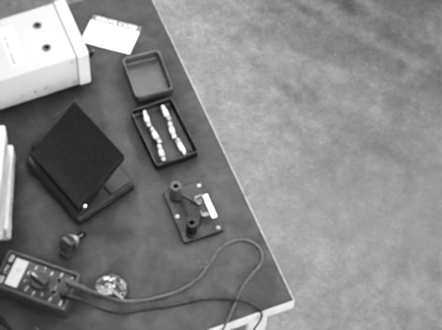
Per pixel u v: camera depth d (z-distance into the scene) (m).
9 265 1.933
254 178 2.988
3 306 1.932
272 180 2.987
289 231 2.905
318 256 2.868
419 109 3.133
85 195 1.998
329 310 2.785
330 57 3.221
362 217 2.935
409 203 2.964
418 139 3.077
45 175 2.058
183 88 2.201
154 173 2.092
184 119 2.161
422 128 3.098
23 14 2.165
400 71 3.204
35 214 2.035
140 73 2.213
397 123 3.104
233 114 3.099
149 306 1.944
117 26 2.279
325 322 2.767
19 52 2.113
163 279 1.974
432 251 2.887
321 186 2.982
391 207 2.955
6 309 1.929
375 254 2.876
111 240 2.012
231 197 2.070
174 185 2.035
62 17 2.160
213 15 3.290
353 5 3.334
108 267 1.982
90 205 2.027
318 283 2.826
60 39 2.133
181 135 2.136
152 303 1.947
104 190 2.045
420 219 2.938
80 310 1.934
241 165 3.009
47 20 2.158
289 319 2.768
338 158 3.033
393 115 3.118
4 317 1.920
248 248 2.014
